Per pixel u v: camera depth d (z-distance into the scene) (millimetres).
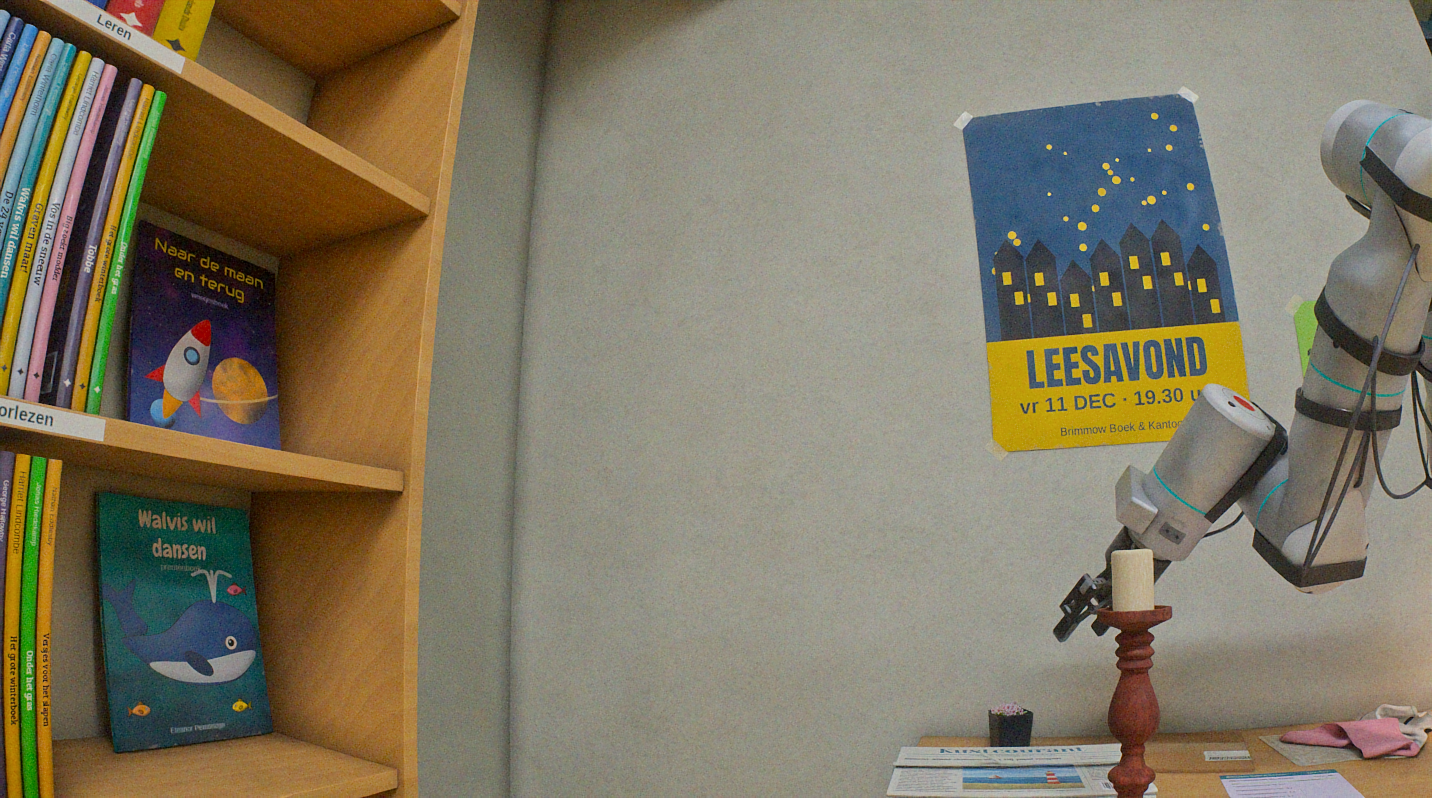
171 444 564
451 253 1387
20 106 442
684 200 1487
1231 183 1069
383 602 808
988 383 1188
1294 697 897
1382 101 964
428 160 912
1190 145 1106
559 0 1753
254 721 818
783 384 1332
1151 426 1068
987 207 1238
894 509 1213
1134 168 1142
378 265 912
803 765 1187
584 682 1377
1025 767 795
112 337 763
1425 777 560
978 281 1224
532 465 1513
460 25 947
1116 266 1131
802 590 1249
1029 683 1073
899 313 1271
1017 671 1084
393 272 897
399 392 854
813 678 1212
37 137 458
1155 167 1127
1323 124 1009
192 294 844
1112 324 1120
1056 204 1189
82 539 709
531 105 1658
